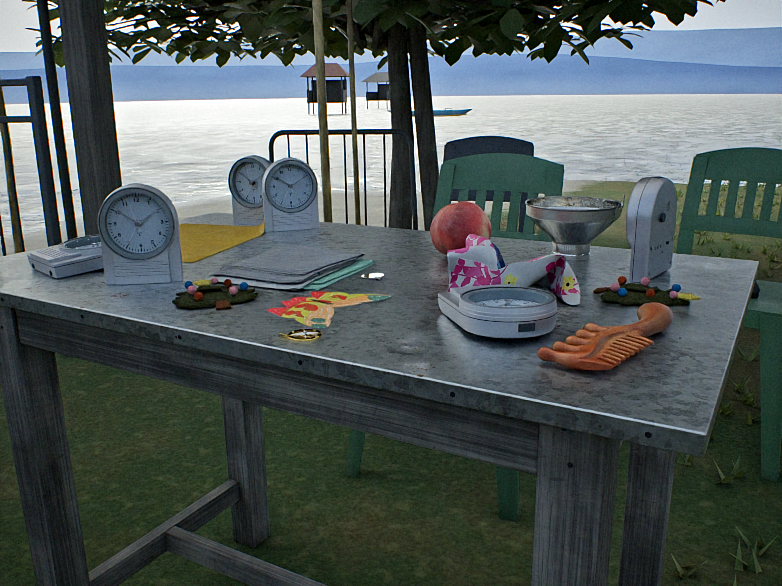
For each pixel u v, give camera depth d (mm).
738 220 2110
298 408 773
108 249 927
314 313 799
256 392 800
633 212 897
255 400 804
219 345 732
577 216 978
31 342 1003
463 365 641
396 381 630
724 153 2144
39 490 1076
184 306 824
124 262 930
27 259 1098
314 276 932
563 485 628
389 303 836
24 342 1012
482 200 1981
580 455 613
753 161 2099
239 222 1378
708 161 2162
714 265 999
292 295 876
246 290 874
